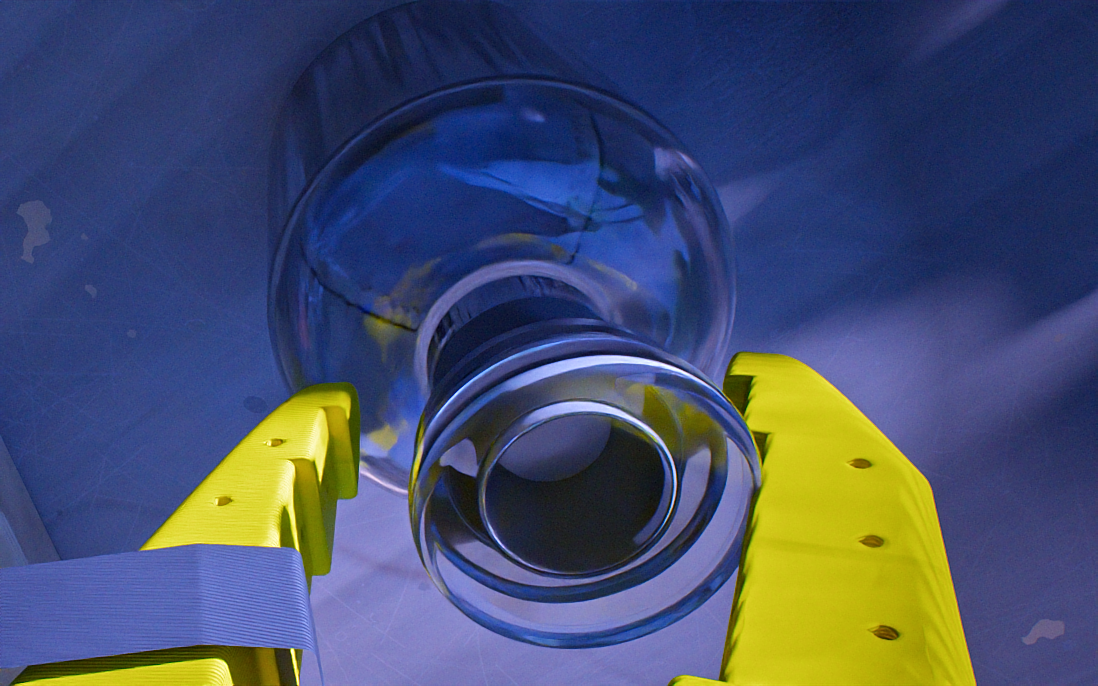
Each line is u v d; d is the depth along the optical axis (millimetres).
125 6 192
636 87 192
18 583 103
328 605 235
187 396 219
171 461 225
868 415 212
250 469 116
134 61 195
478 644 237
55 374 219
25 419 223
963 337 205
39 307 214
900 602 88
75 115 199
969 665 84
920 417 211
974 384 208
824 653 84
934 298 202
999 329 204
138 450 224
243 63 194
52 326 215
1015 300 202
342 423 125
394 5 189
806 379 113
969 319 203
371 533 228
